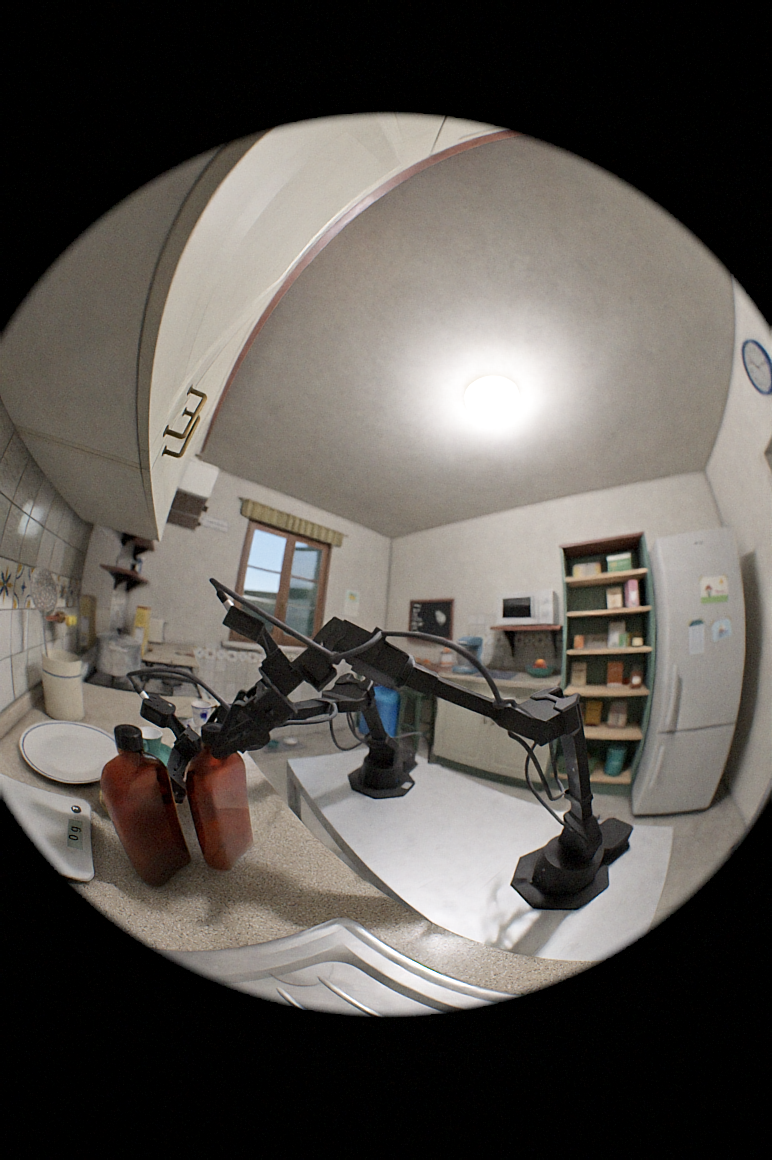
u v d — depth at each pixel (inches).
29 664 7.16
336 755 32.08
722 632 23.92
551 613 66.02
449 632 105.88
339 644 12.17
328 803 20.19
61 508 12.80
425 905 7.39
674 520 51.23
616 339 24.22
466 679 75.22
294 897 4.92
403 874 10.80
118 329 3.01
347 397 52.45
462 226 14.65
